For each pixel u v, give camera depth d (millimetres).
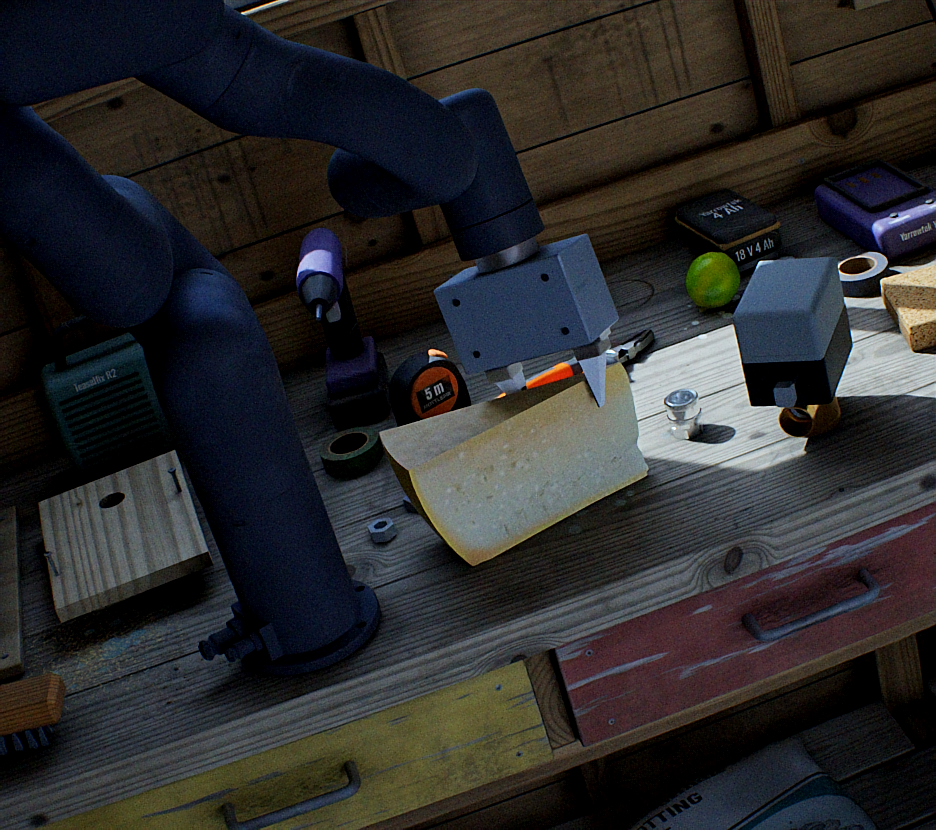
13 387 2017
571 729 1602
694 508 1572
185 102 1389
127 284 1353
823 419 1614
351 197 1493
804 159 2055
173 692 1534
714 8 2024
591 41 2008
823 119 2040
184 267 1484
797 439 1623
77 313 1982
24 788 1464
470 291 1554
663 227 2050
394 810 1566
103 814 1500
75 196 1321
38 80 1229
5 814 1465
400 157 1403
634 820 2183
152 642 1611
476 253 1530
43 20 1222
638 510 1593
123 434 1885
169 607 1655
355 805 1554
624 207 2029
